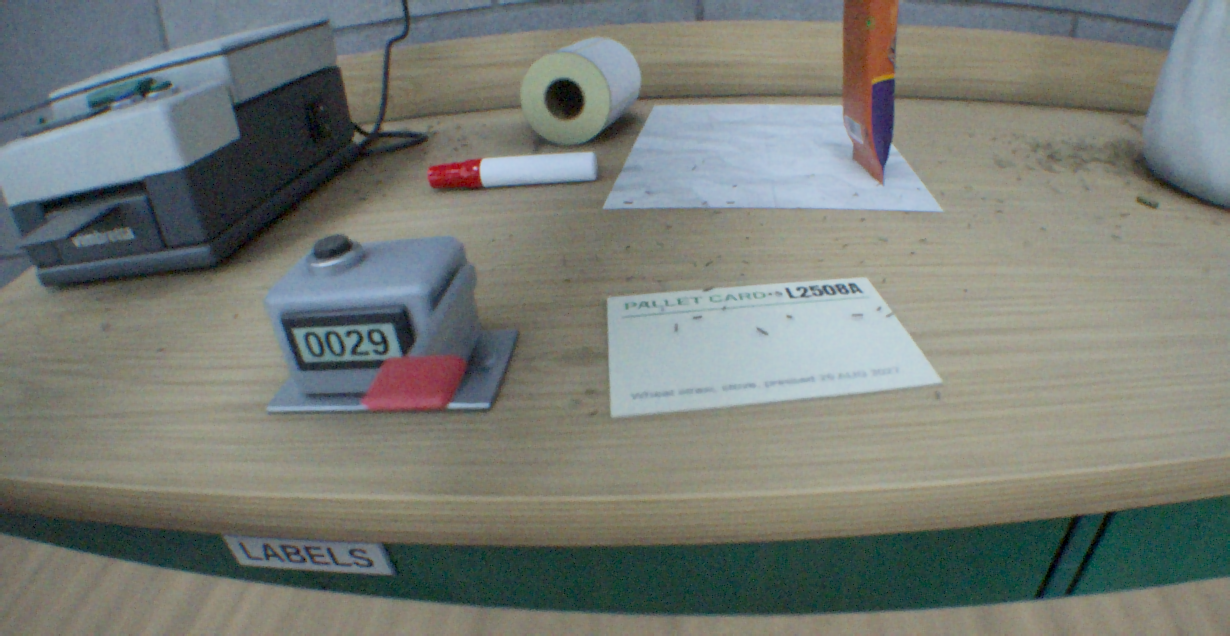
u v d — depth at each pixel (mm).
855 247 396
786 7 756
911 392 273
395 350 253
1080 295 342
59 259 391
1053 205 460
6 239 868
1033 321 319
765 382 280
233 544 289
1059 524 290
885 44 430
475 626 191
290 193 494
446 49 730
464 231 439
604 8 754
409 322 249
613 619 194
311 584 308
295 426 264
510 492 232
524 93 587
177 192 370
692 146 586
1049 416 255
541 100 588
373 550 288
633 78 637
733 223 431
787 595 310
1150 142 505
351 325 247
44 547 205
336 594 199
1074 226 426
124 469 238
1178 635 171
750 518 236
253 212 447
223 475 237
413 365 205
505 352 301
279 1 719
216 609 190
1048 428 249
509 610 197
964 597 318
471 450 250
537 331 324
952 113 708
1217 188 454
